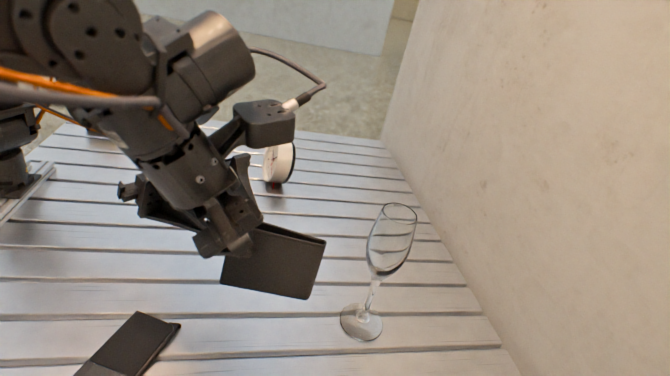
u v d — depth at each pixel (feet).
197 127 0.963
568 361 1.660
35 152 2.406
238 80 0.931
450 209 2.717
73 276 1.672
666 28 1.383
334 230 2.363
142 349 1.421
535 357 1.842
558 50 1.872
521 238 2.004
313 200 2.607
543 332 1.808
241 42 0.892
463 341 1.822
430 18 3.319
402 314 1.915
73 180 2.251
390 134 4.015
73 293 1.600
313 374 1.515
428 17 3.361
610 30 1.604
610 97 1.576
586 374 1.572
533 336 1.865
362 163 3.273
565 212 1.745
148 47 0.782
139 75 0.722
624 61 1.530
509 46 2.240
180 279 1.786
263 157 2.753
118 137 0.821
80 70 0.644
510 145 2.154
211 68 0.860
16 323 1.439
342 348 1.649
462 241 2.535
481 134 2.433
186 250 1.950
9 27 0.585
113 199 2.174
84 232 1.909
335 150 3.385
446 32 3.012
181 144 0.910
